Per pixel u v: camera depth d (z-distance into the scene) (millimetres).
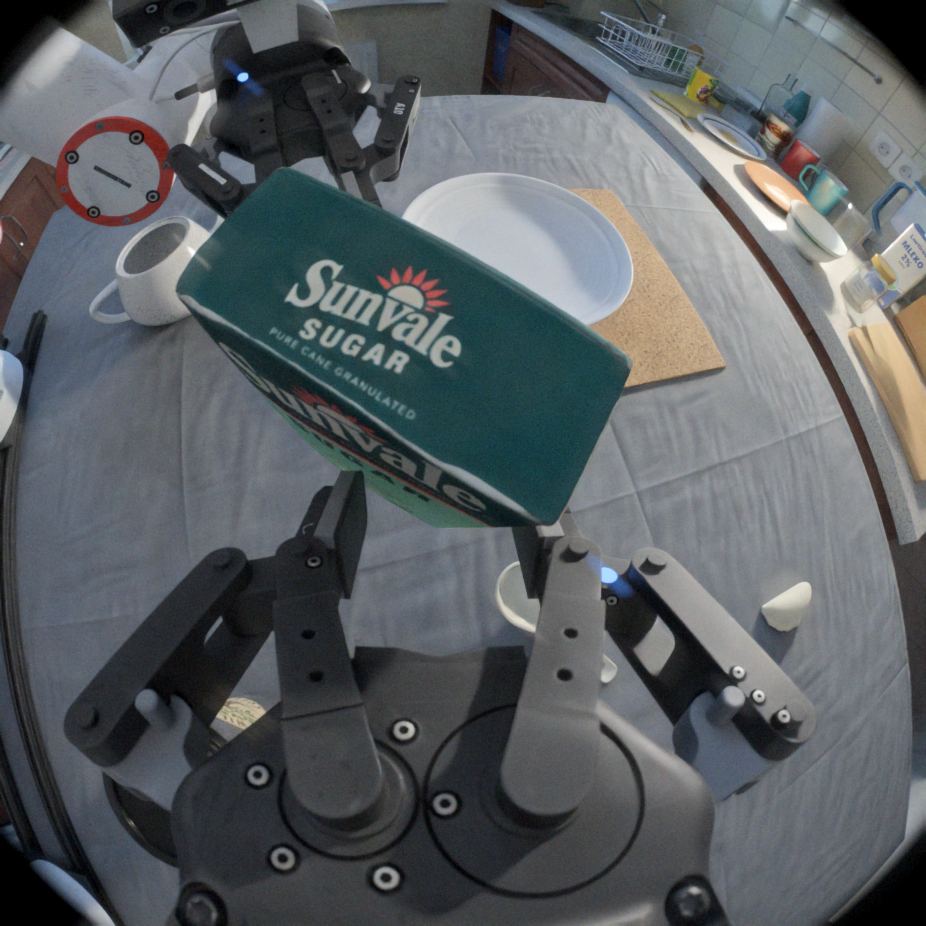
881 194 561
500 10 1006
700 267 469
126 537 301
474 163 497
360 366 68
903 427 415
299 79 139
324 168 475
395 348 69
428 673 65
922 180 419
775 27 538
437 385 69
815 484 379
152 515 311
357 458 121
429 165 488
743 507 361
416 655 69
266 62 125
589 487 354
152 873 189
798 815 249
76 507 302
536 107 587
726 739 54
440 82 1480
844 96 498
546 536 101
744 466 376
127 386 348
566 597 74
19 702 208
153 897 175
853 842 221
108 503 309
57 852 162
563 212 447
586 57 767
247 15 94
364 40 1171
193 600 72
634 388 392
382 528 329
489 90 1543
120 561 294
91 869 166
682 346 412
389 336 69
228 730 171
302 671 57
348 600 308
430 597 315
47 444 318
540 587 104
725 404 398
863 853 210
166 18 71
